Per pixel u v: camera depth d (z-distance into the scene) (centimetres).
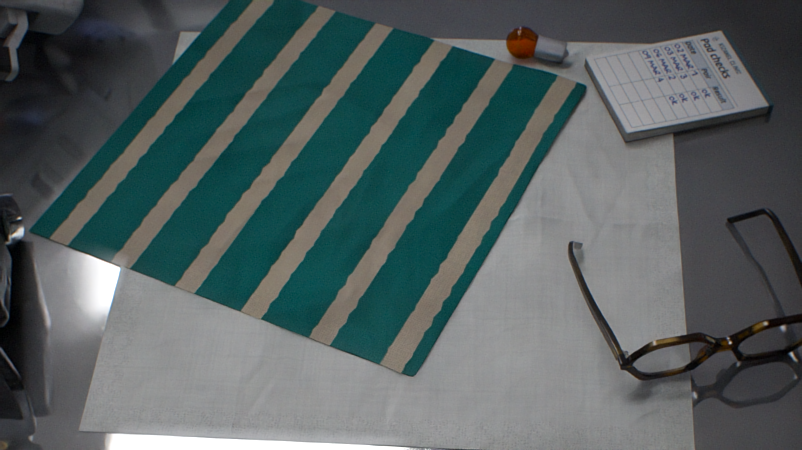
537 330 77.0
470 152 86.1
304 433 73.6
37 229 83.2
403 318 78.0
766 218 82.2
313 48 92.5
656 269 79.9
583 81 89.9
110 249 82.0
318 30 93.7
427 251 81.1
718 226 81.9
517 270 80.0
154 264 81.1
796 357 75.8
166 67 92.1
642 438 72.7
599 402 74.2
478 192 83.9
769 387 74.6
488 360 76.2
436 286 79.4
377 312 78.3
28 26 87.2
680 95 87.6
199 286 80.0
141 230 82.8
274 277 80.2
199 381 75.9
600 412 73.8
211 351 77.1
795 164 84.9
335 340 77.2
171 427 74.0
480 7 95.0
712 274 79.6
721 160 85.3
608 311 78.1
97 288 80.3
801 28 92.7
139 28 94.7
